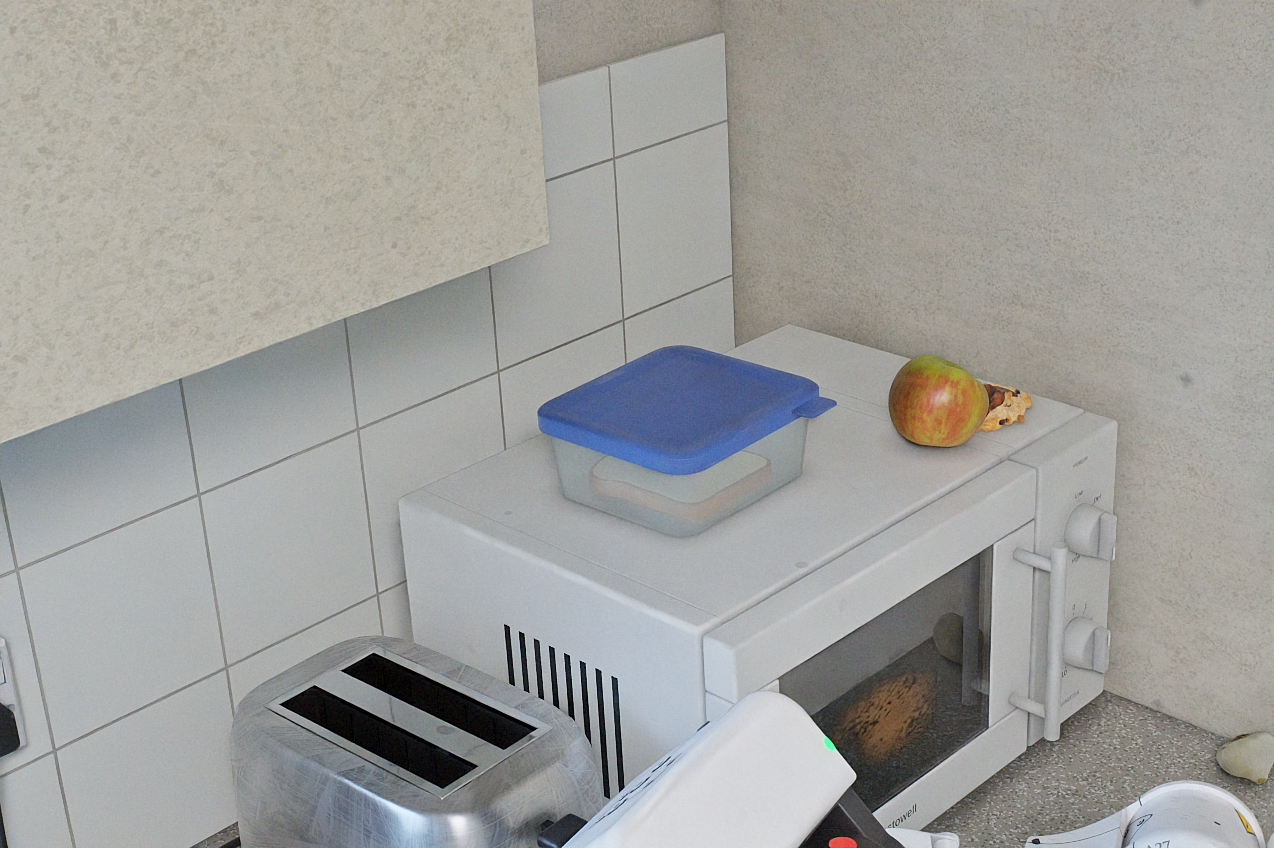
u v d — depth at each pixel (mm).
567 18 1605
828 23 1653
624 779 1381
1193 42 1417
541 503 1451
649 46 1683
